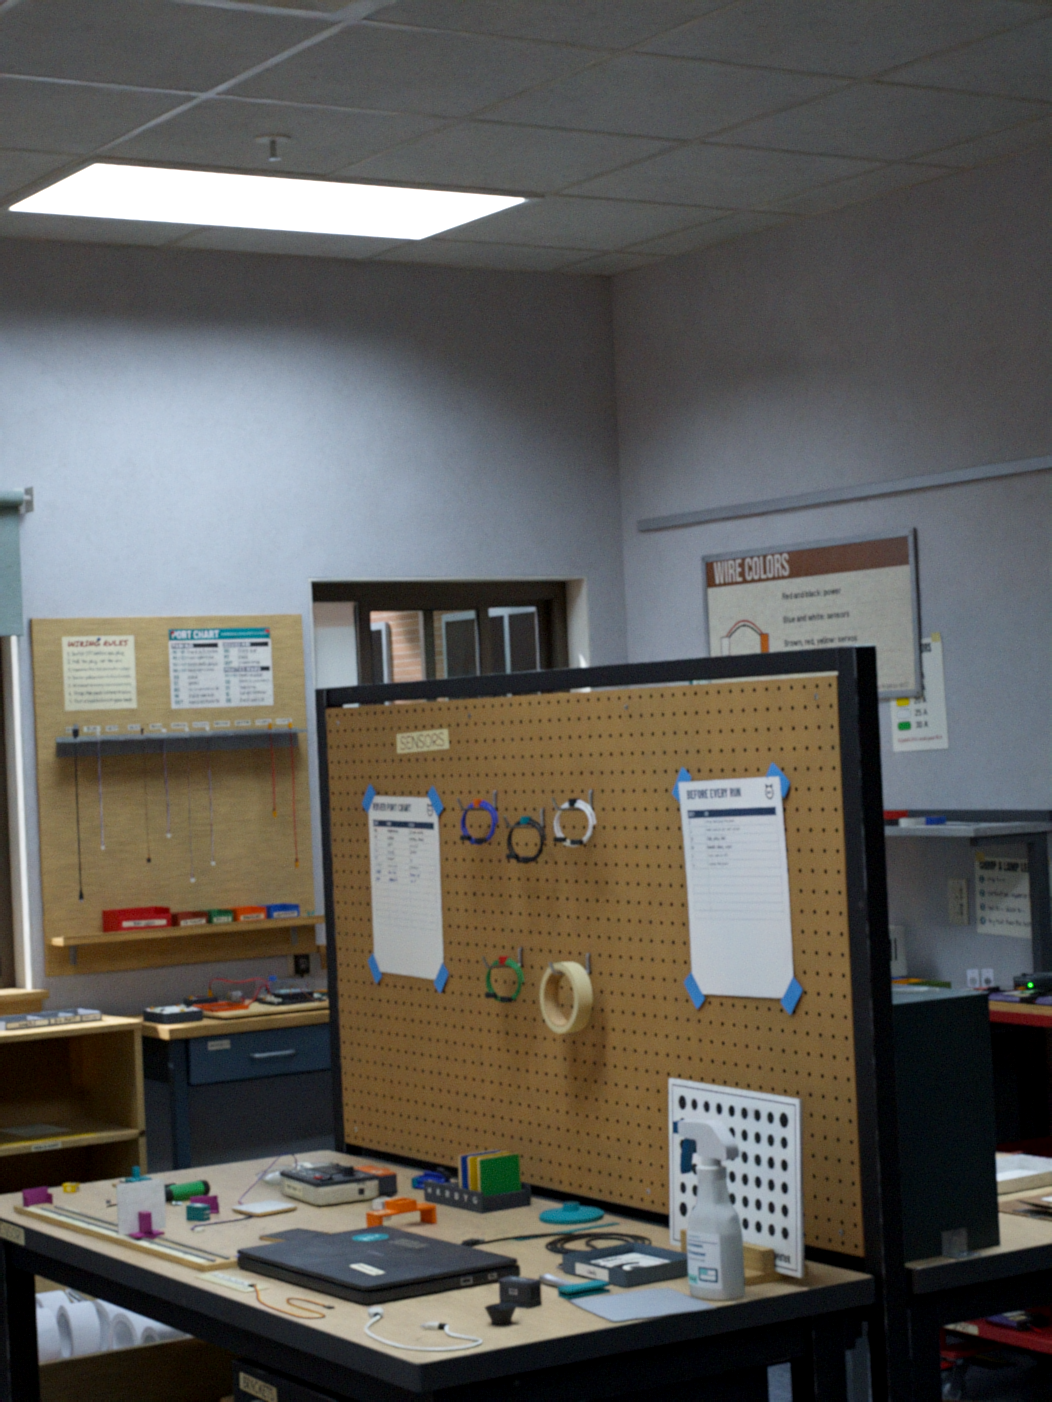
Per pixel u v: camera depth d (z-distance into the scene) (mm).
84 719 6905
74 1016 6599
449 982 4062
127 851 6956
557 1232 3568
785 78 5525
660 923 3586
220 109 5572
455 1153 4063
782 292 7173
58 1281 3838
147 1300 3576
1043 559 6360
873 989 3221
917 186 6699
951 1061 3323
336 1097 4381
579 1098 3767
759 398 7273
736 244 7338
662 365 7651
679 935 3550
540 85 5480
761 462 7274
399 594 7558
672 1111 3398
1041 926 6339
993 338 6483
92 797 6909
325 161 6119
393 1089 4219
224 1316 3261
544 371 7721
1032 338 6368
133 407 7025
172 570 7069
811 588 7098
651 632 7739
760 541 7289
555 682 3796
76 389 6941
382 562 7411
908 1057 3287
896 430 6796
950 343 6614
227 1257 3435
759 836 3392
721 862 3463
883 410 6837
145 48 5059
